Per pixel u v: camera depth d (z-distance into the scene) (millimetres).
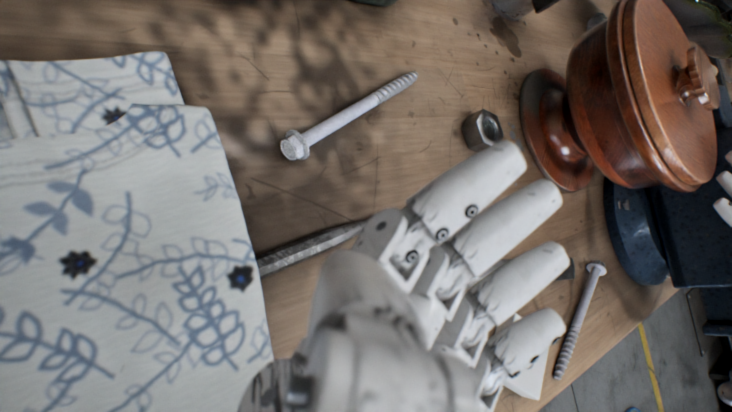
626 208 435
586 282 398
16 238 149
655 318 2550
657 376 2428
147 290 162
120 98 182
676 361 2630
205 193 183
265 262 202
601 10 554
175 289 168
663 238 437
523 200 107
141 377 157
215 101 213
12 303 144
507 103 373
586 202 427
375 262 61
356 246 98
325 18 266
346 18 277
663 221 434
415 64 309
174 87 193
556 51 450
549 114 388
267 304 210
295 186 231
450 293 110
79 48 180
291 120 237
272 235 218
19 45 167
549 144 389
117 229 167
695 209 409
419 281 106
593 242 420
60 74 170
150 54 187
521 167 97
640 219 431
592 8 536
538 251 118
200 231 179
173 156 182
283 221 223
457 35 347
